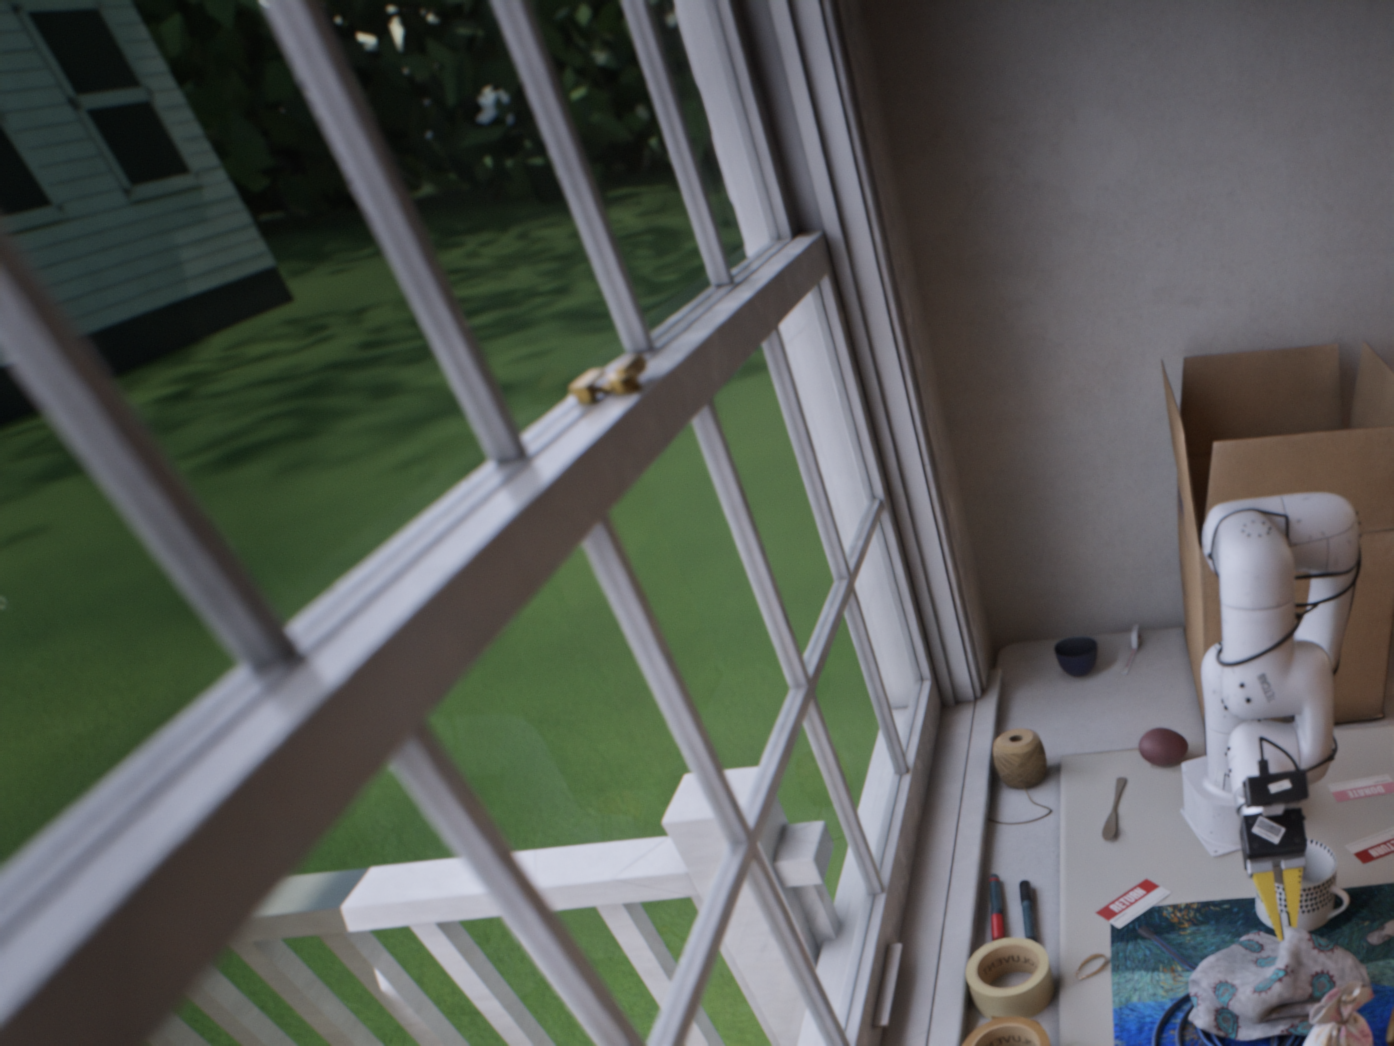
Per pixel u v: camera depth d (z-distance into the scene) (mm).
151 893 326
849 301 1257
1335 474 1324
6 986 287
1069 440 1695
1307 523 1051
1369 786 1489
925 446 1409
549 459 610
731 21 1030
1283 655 1058
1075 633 1956
